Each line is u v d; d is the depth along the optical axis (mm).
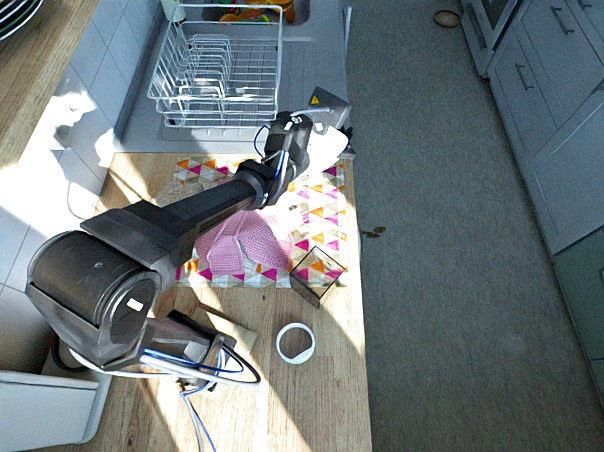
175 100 990
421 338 1545
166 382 638
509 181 1956
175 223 332
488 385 1458
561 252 1603
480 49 2281
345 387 637
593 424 1394
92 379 621
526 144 1847
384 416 1400
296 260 753
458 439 1365
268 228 736
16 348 594
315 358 660
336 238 780
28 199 616
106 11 848
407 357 1507
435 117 2183
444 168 1994
